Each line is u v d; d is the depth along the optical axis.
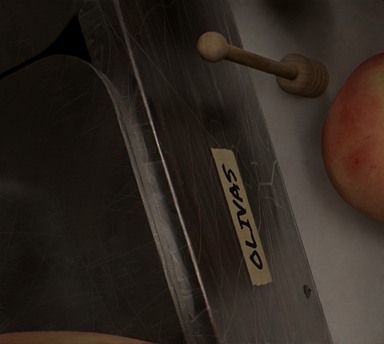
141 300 0.313
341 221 0.401
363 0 0.382
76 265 0.324
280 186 0.403
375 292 0.398
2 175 0.334
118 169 0.310
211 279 0.316
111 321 0.320
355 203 0.329
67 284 0.327
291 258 0.391
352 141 0.311
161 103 0.319
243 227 0.353
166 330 0.310
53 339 0.070
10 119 0.328
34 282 0.334
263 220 0.374
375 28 0.381
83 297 0.325
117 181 0.311
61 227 0.325
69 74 0.313
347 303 0.405
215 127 0.356
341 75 0.391
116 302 0.318
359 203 0.327
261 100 0.410
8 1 0.321
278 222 0.389
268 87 0.407
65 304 0.329
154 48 0.326
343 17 0.387
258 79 0.409
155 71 0.321
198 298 0.311
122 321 0.318
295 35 0.398
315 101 0.398
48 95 0.319
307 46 0.396
